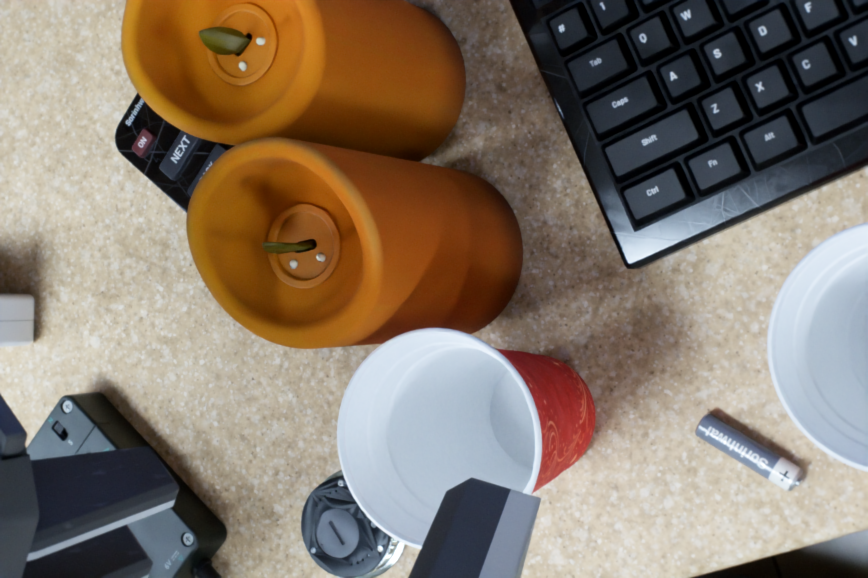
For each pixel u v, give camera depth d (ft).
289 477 2.183
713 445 1.873
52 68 2.391
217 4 1.773
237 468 2.224
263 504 2.202
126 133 2.262
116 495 1.387
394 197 1.687
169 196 2.225
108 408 2.305
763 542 1.870
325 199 1.703
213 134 1.734
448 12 2.075
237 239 1.746
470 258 1.853
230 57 1.764
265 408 2.203
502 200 2.014
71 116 2.373
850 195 1.827
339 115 1.788
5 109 2.434
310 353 2.169
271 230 1.730
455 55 2.037
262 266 1.740
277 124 1.721
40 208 2.399
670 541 1.924
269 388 2.200
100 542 1.480
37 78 2.405
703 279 1.908
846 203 1.829
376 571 2.105
